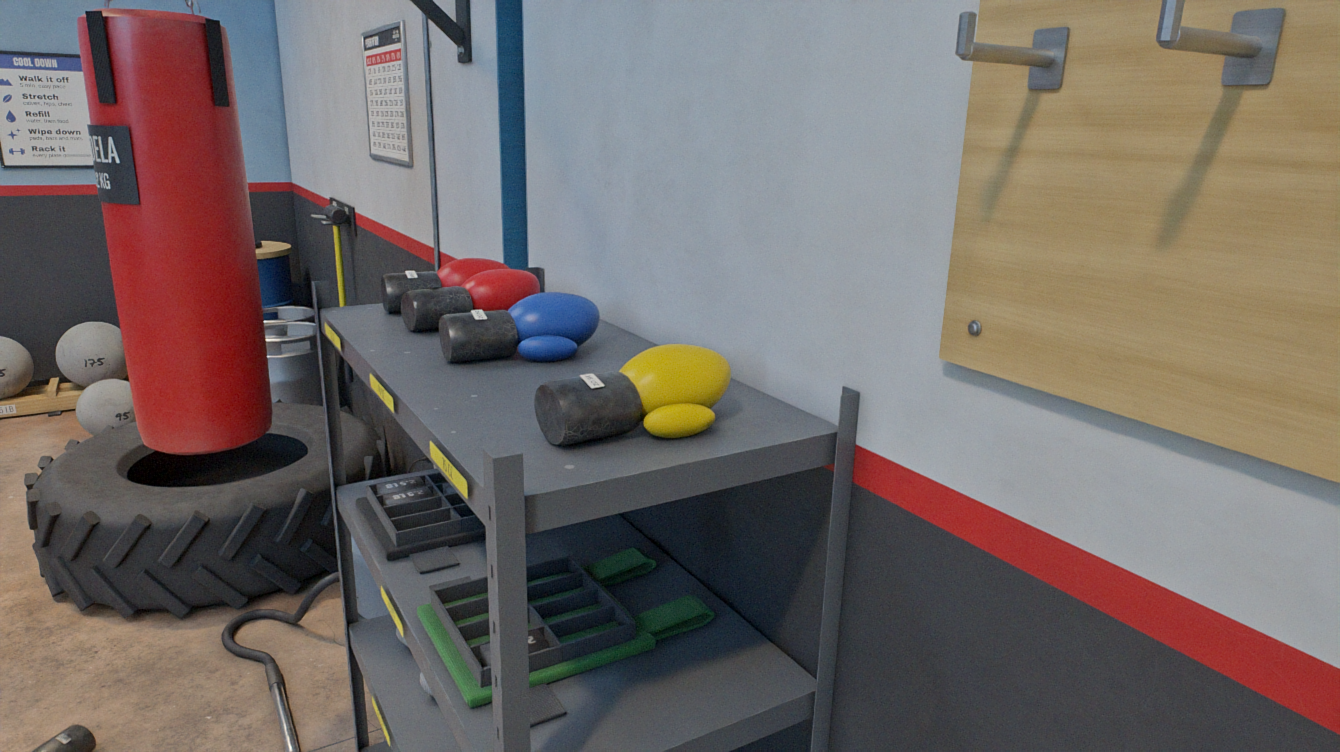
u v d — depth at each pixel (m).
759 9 1.326
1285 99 0.719
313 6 4.373
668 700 1.339
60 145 5.070
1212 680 0.851
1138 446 0.888
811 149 1.263
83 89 5.059
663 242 1.663
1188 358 0.813
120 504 2.961
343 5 3.785
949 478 1.113
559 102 1.990
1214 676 0.849
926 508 1.154
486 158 2.458
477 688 1.321
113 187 2.050
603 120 1.814
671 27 1.545
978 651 1.107
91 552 2.957
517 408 1.313
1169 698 0.892
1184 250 0.804
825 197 1.250
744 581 1.564
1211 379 0.798
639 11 1.633
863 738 1.328
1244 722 0.830
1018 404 1.008
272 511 3.071
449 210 2.822
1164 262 0.822
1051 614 1.004
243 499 3.044
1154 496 0.880
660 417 1.177
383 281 1.906
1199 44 0.680
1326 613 0.758
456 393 1.377
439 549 1.771
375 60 3.380
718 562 1.634
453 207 2.781
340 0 3.824
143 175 2.038
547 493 1.023
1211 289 0.788
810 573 1.391
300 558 3.185
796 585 1.428
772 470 1.203
